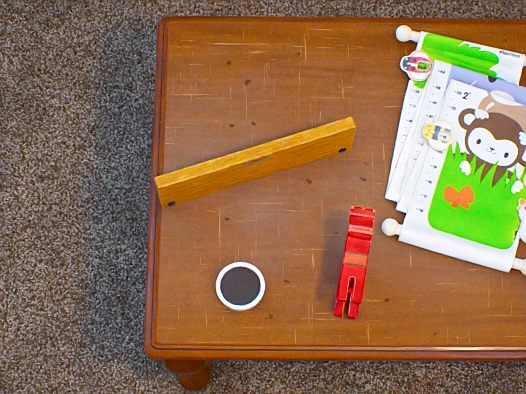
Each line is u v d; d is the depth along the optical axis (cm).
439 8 225.1
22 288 206.0
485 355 163.5
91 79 219.5
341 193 170.7
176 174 161.6
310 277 166.5
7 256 208.2
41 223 210.1
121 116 217.6
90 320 204.2
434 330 163.9
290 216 169.6
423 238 165.9
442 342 163.3
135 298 205.6
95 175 213.7
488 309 164.9
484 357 163.6
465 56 175.6
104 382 200.4
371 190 170.9
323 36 179.2
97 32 222.8
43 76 219.9
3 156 215.0
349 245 157.0
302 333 163.8
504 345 163.2
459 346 163.3
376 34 179.4
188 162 172.4
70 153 215.2
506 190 169.9
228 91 176.2
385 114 174.9
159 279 166.5
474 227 167.4
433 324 164.2
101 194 212.2
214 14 224.7
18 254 208.7
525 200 168.5
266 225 169.1
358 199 170.4
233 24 180.0
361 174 171.7
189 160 172.5
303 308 165.0
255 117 174.8
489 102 173.7
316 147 166.7
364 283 166.2
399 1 225.0
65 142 215.5
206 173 161.8
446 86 175.1
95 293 205.7
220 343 163.4
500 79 175.3
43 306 205.0
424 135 171.4
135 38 223.0
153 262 167.9
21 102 218.0
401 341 163.4
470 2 225.5
